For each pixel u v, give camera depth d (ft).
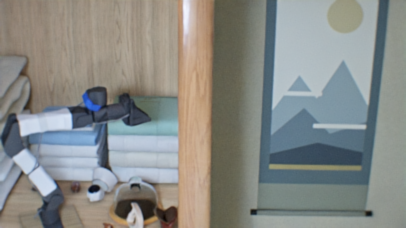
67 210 8.704
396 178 9.065
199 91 6.711
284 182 9.130
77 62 9.903
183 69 6.631
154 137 9.168
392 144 8.873
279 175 9.092
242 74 8.589
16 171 9.365
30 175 8.034
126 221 8.492
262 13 8.275
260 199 9.245
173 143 9.141
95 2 9.546
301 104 8.688
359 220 9.339
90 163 9.371
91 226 8.465
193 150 6.960
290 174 9.080
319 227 9.406
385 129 8.795
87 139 9.207
